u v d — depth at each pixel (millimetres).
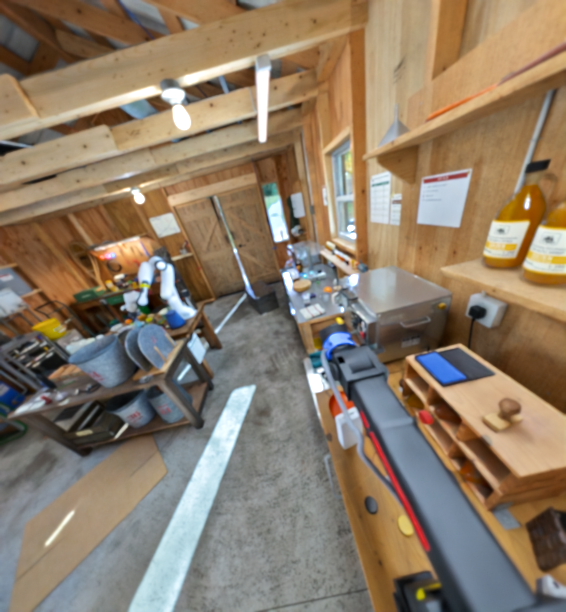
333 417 676
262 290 3388
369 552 429
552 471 342
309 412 1642
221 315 3696
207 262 4112
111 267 3868
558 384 499
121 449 1754
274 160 3287
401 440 209
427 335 762
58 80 926
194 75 968
